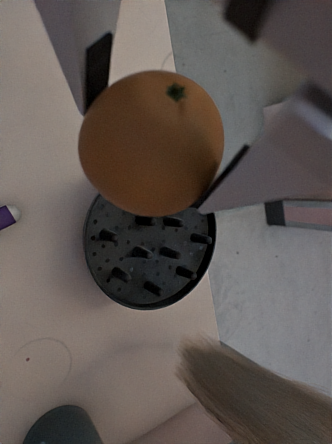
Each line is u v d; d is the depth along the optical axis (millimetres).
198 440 373
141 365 384
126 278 274
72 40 92
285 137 65
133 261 305
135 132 100
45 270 322
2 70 290
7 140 296
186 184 109
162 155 102
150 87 103
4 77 291
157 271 318
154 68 357
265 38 51
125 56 341
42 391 332
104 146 104
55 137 315
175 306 399
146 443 381
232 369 261
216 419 223
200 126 105
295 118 60
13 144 299
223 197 105
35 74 302
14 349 316
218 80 1435
